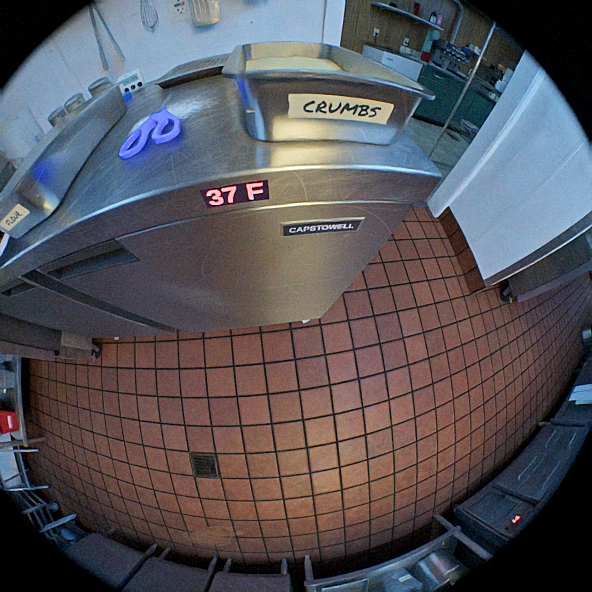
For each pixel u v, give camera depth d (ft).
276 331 3.216
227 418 2.734
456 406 2.583
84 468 2.042
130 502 1.924
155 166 0.462
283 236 0.748
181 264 0.840
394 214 0.673
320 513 2.069
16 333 1.171
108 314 1.391
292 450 2.548
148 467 2.314
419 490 2.042
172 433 2.599
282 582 0.977
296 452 2.531
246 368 3.015
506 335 2.955
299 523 1.996
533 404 2.170
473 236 3.063
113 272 0.781
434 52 3.470
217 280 1.064
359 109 0.358
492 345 2.917
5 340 0.982
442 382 2.782
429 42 3.061
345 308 3.326
